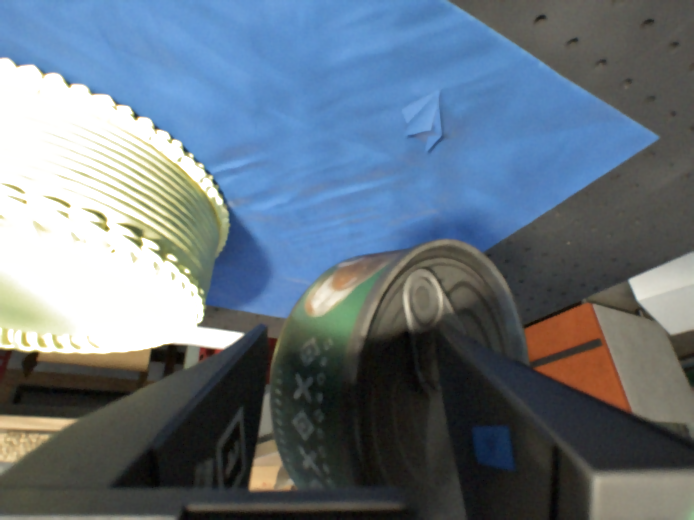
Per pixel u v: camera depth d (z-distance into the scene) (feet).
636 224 1.200
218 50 0.682
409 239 1.209
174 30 0.650
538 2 0.640
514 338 0.560
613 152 0.933
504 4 0.641
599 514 0.178
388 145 0.883
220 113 0.791
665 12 0.661
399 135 0.857
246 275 1.351
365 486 0.359
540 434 0.215
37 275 0.838
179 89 0.742
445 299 0.451
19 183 0.624
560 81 0.764
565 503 0.198
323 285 0.457
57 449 0.202
